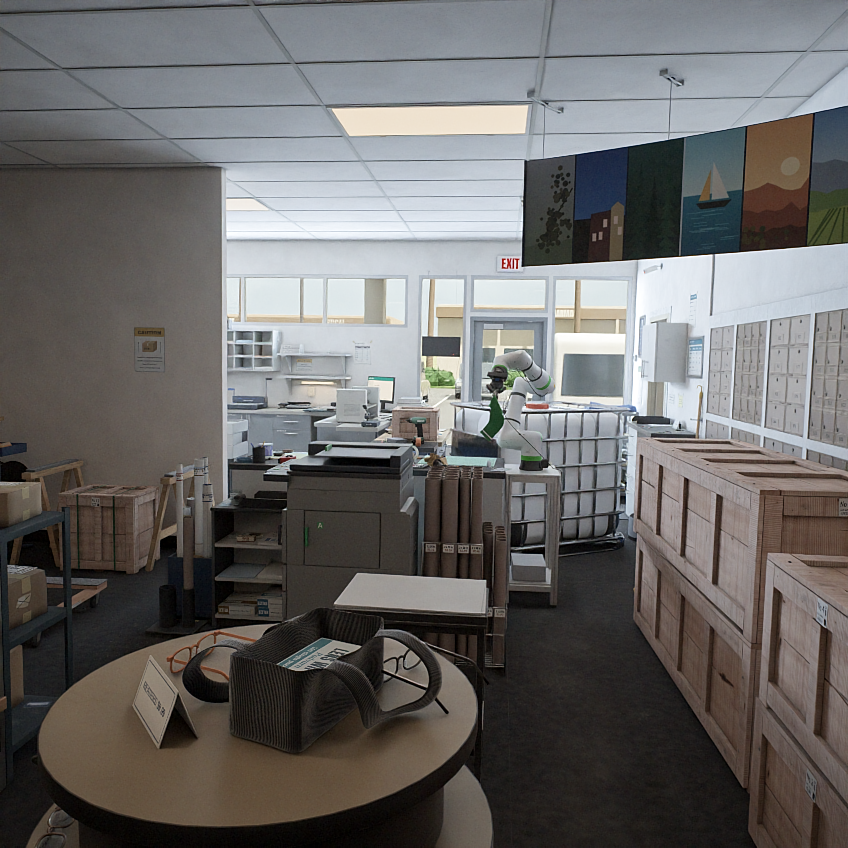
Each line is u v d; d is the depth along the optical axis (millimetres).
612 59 3571
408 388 9361
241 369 9234
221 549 4382
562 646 4105
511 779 2795
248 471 4558
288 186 6376
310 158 5459
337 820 889
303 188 6442
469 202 6894
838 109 3258
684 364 6479
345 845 954
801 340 4029
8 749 2697
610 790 2735
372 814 912
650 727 3213
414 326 9289
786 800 2230
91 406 6021
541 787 2746
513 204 6947
